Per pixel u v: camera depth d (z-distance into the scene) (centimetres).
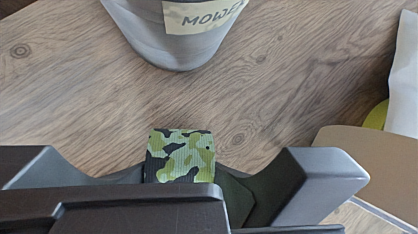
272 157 19.3
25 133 14.9
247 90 18.5
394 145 11.2
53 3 15.1
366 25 21.0
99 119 15.9
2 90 14.6
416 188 10.1
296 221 5.7
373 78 21.5
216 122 18.0
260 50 18.6
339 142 13.7
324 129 16.2
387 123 19.1
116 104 16.1
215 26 9.0
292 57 19.4
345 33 20.6
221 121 18.0
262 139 19.0
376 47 21.4
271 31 18.8
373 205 10.7
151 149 11.9
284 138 19.5
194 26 8.2
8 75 14.6
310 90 19.9
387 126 19.0
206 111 17.7
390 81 20.0
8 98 14.7
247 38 18.3
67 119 15.4
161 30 8.6
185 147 12.4
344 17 20.5
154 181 11.6
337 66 20.5
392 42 21.8
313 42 19.8
